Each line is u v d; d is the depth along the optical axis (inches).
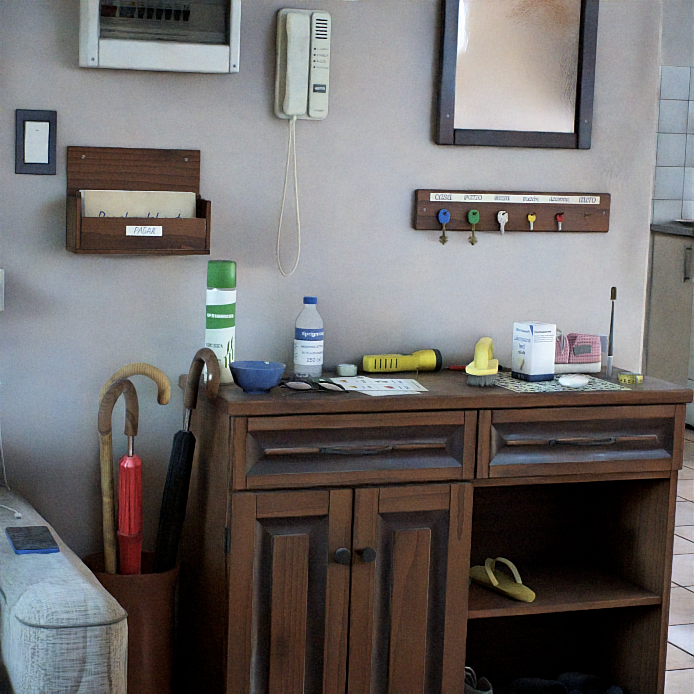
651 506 141.63
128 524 125.50
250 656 126.89
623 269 148.98
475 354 133.94
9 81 127.80
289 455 126.19
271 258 137.16
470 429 130.93
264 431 124.91
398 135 139.67
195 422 132.51
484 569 144.66
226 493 125.37
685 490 251.57
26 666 99.46
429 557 131.39
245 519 125.26
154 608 128.49
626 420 135.93
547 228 145.05
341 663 129.68
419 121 140.17
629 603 139.35
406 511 129.97
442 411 129.92
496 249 144.29
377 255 140.44
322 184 137.87
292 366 139.08
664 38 304.08
